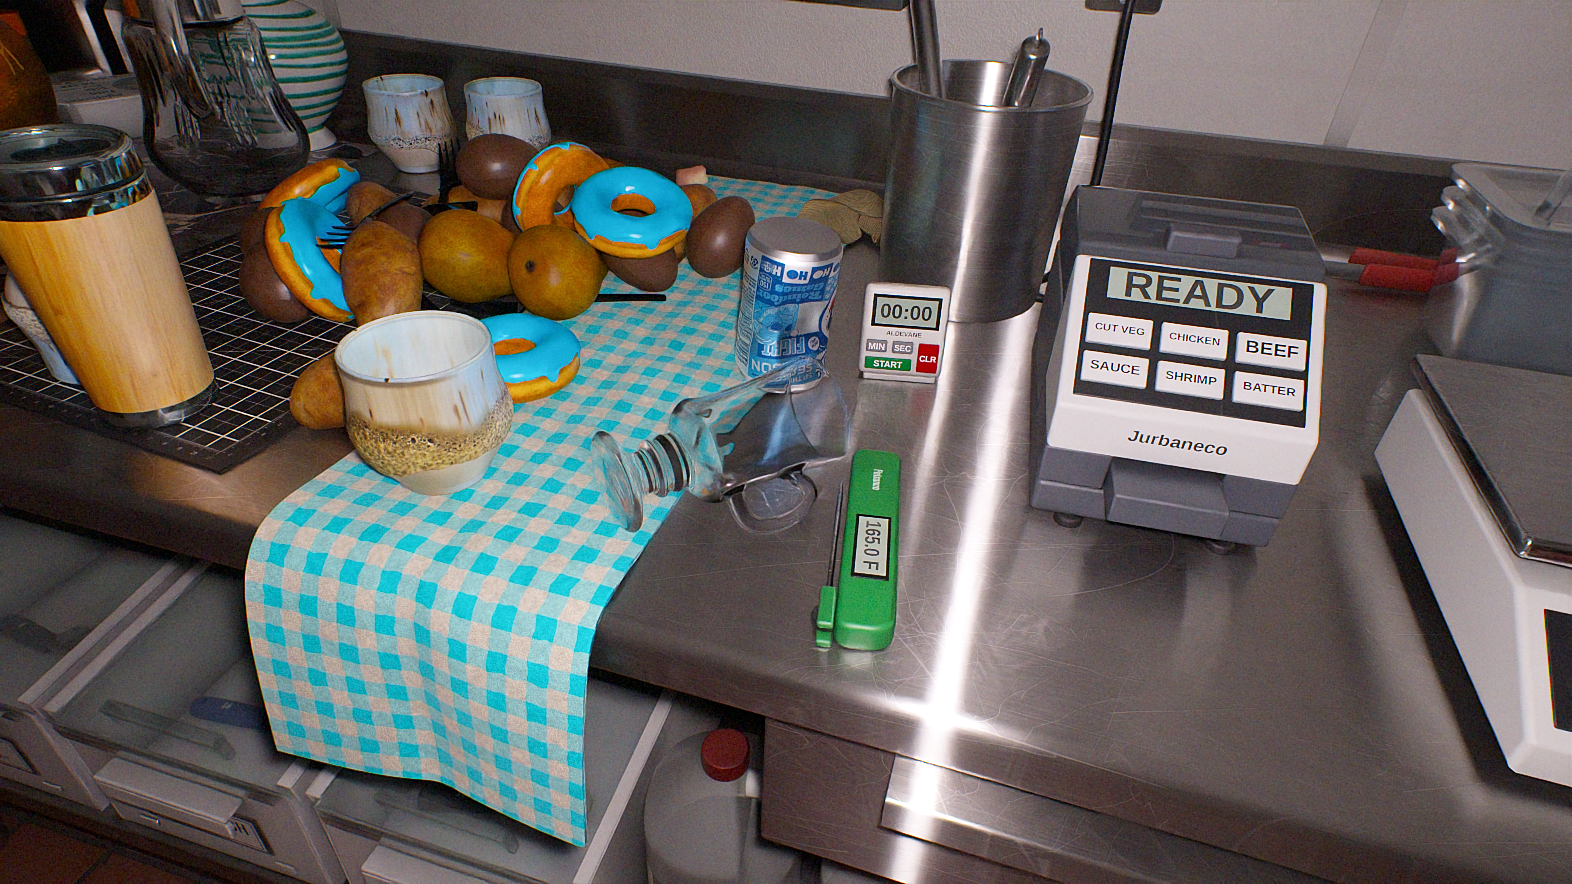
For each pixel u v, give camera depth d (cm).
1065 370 50.5
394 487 54.2
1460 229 88.9
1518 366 74.0
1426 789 40.3
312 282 65.4
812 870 99.5
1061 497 53.6
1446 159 87.4
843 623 44.5
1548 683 40.1
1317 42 86.3
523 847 93.6
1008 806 45.4
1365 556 53.3
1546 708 39.6
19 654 110.2
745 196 98.6
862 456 56.3
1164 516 49.1
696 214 82.0
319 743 54.7
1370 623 48.7
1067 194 97.9
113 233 51.0
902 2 90.5
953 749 43.1
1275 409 48.5
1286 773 40.6
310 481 54.0
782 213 95.0
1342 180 89.4
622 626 46.3
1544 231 87.0
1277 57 87.9
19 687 106.2
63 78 120.9
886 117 99.0
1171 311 50.7
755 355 63.9
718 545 51.6
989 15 93.2
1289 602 49.8
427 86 101.5
